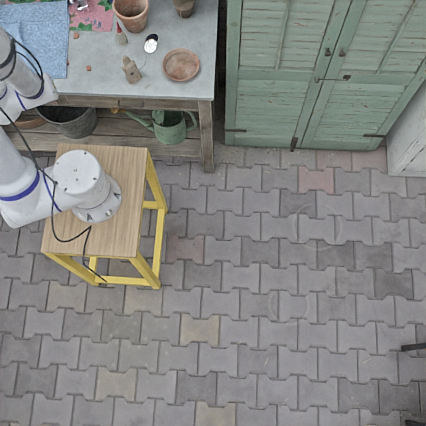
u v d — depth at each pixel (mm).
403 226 2798
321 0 1725
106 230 1945
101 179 1743
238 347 2624
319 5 1755
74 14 2151
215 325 2650
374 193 2852
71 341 2630
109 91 2048
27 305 2689
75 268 2259
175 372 2584
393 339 2626
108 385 2569
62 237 1938
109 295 2696
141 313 2670
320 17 1807
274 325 2649
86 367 2594
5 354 2614
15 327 2653
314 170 2898
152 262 2746
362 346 2617
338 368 2587
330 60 2045
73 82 2061
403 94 2255
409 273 2722
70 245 1929
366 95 2280
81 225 1951
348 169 2892
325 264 2739
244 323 2652
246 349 2616
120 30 2029
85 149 2040
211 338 2632
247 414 2528
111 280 2581
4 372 2588
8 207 1684
